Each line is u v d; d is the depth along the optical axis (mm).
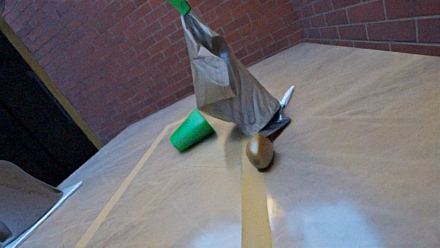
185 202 293
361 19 698
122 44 1577
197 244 214
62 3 1476
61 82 1792
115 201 407
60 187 748
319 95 388
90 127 1994
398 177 171
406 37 537
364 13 669
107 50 1612
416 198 150
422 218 137
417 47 514
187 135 444
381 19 602
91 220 382
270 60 957
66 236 372
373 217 154
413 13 484
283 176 244
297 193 211
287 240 172
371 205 163
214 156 377
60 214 492
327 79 437
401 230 137
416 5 467
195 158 408
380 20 608
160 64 1623
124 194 417
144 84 1718
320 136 277
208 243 209
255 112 359
